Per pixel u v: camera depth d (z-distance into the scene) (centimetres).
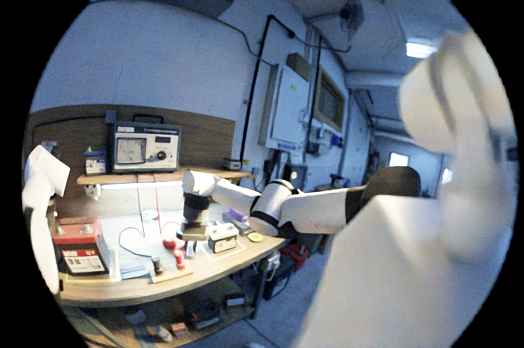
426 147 6.9
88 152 28.2
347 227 13.2
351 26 81.6
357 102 290.7
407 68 134.9
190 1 38.9
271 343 66.4
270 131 112.4
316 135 178.5
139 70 46.0
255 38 87.9
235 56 83.3
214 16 57.7
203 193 45.2
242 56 86.9
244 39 82.4
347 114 267.8
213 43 69.1
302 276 148.4
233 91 91.7
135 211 61.2
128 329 27.1
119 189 52.8
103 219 44.0
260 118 115.1
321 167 204.9
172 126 52.5
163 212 72.6
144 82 50.8
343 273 7.2
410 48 87.3
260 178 131.7
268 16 81.7
